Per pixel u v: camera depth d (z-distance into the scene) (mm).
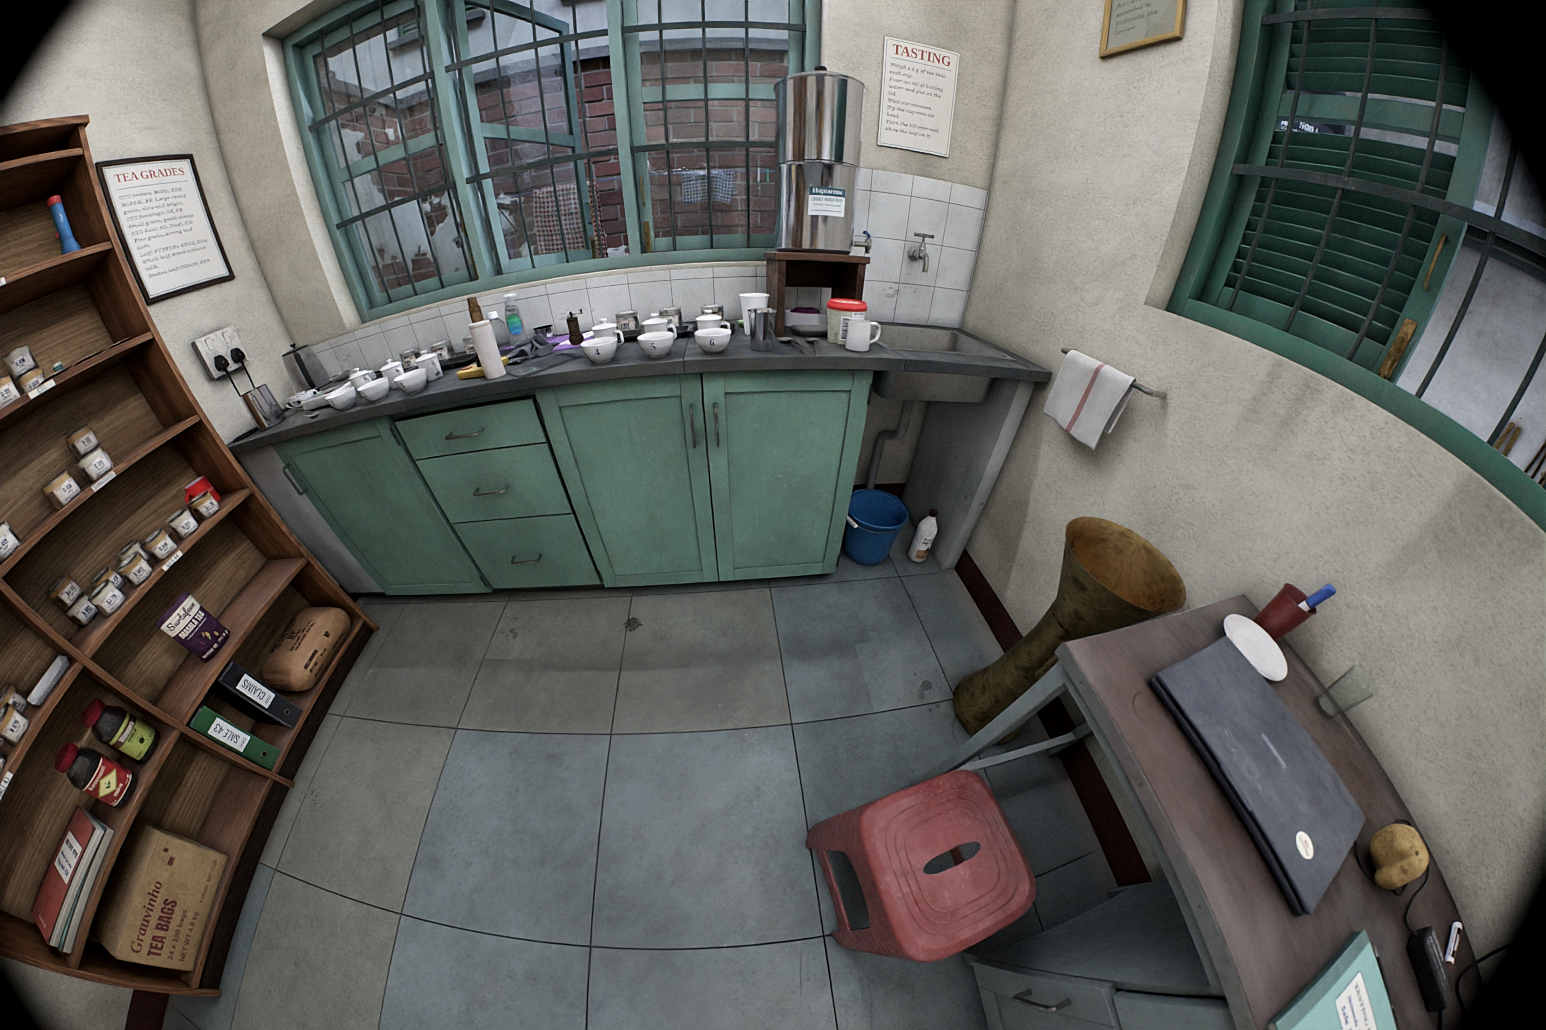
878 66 723
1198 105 297
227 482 716
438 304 1066
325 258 866
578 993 540
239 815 570
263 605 784
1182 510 579
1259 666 336
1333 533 289
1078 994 277
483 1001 488
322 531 1090
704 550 1298
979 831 477
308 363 939
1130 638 412
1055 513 964
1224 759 249
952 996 521
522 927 631
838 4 600
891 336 1234
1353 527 256
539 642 1277
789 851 804
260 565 914
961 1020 478
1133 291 603
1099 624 618
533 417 921
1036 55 573
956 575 1513
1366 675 221
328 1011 353
